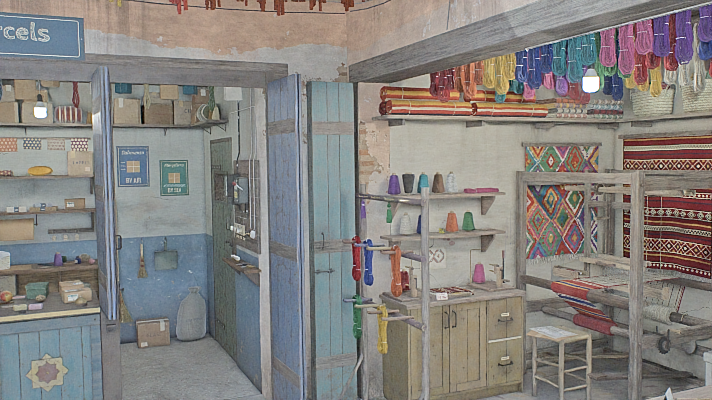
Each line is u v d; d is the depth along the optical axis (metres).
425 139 4.945
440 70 4.123
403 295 4.697
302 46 4.709
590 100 5.343
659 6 2.441
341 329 4.659
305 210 4.790
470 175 5.131
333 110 4.551
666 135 5.177
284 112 4.275
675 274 5.219
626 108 5.610
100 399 4.219
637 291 4.216
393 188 4.695
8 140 5.887
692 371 5.109
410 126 4.885
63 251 6.129
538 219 5.423
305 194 4.783
